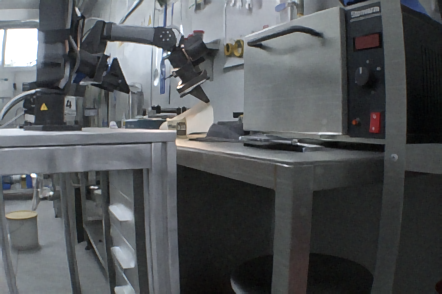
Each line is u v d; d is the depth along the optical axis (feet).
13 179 13.196
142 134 1.715
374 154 1.818
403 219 3.111
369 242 3.475
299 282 1.516
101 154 1.611
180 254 4.083
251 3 5.004
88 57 2.686
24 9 19.025
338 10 2.051
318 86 2.249
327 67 2.168
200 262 4.216
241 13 5.422
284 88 2.552
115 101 8.770
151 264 1.860
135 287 4.175
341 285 2.302
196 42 3.669
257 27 5.060
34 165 1.429
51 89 2.153
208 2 6.497
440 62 2.112
